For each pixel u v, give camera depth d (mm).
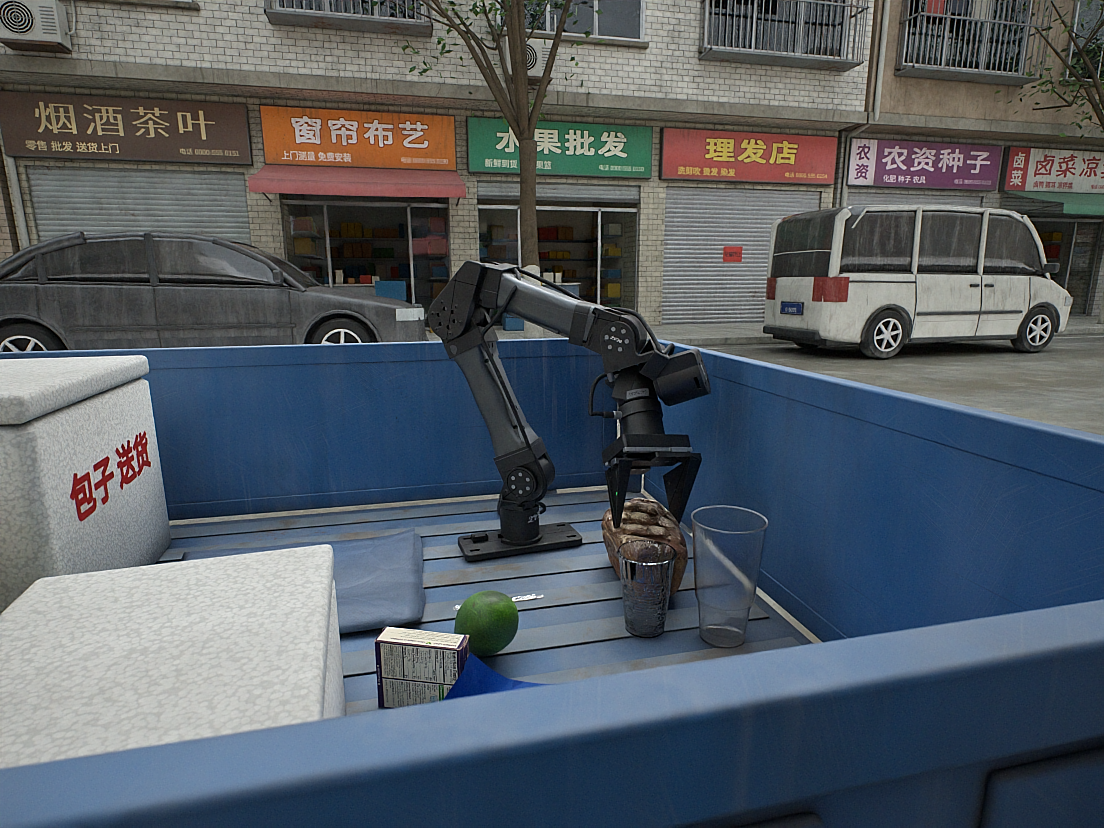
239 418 1073
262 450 1093
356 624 739
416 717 153
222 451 1078
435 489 1179
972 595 513
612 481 842
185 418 1053
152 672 369
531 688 164
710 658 687
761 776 163
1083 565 426
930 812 207
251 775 135
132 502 850
